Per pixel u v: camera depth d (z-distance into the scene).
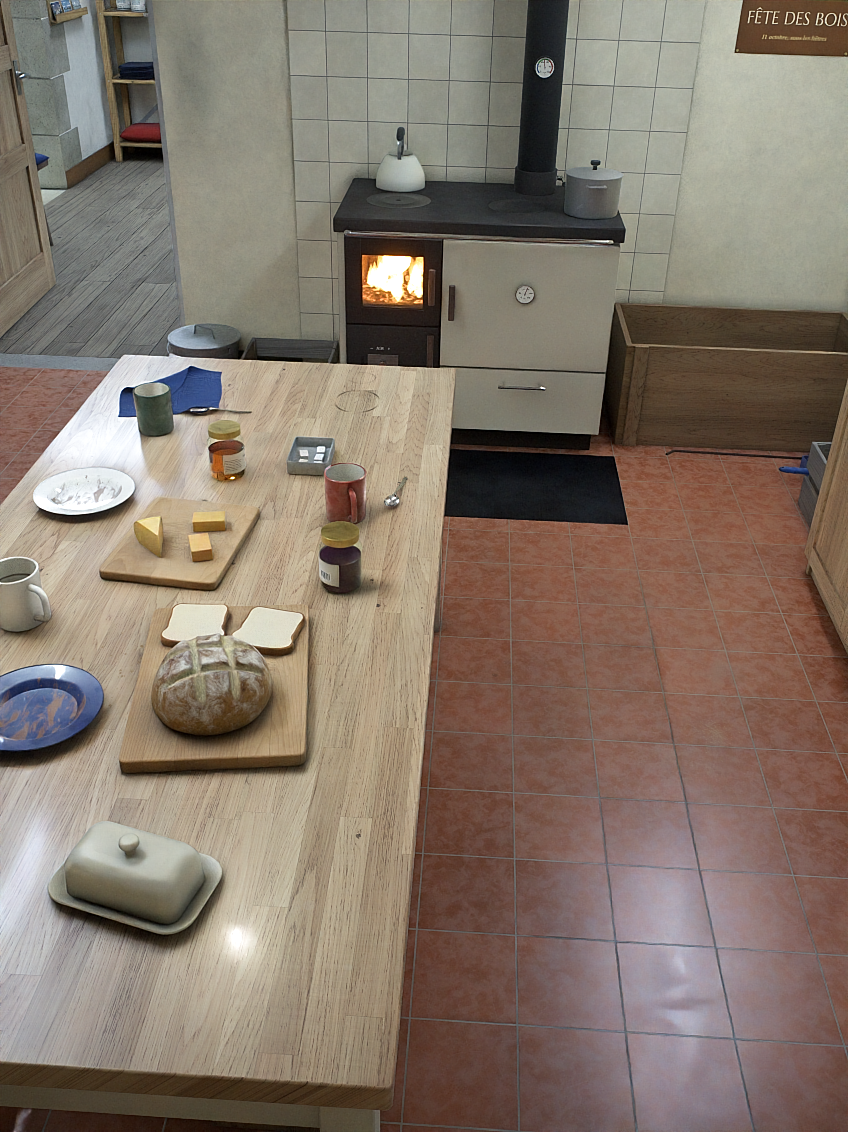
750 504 3.674
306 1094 1.064
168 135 4.026
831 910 2.198
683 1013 1.986
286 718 1.486
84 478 2.093
